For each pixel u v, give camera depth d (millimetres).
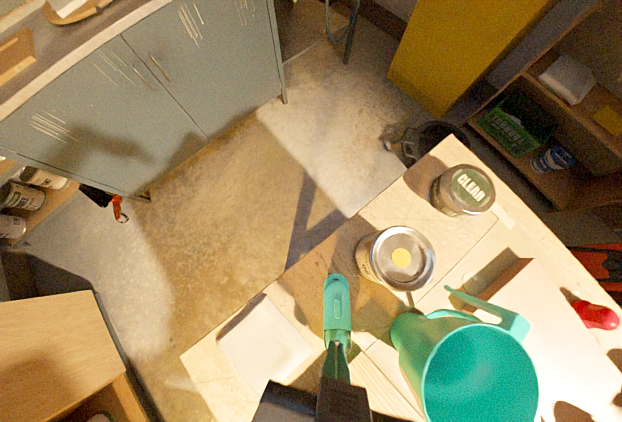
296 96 1474
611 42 712
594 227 1099
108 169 946
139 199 1245
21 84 527
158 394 1042
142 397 1018
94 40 556
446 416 183
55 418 730
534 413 145
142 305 1170
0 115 525
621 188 824
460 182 291
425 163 351
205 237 1251
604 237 1078
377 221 331
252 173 1338
